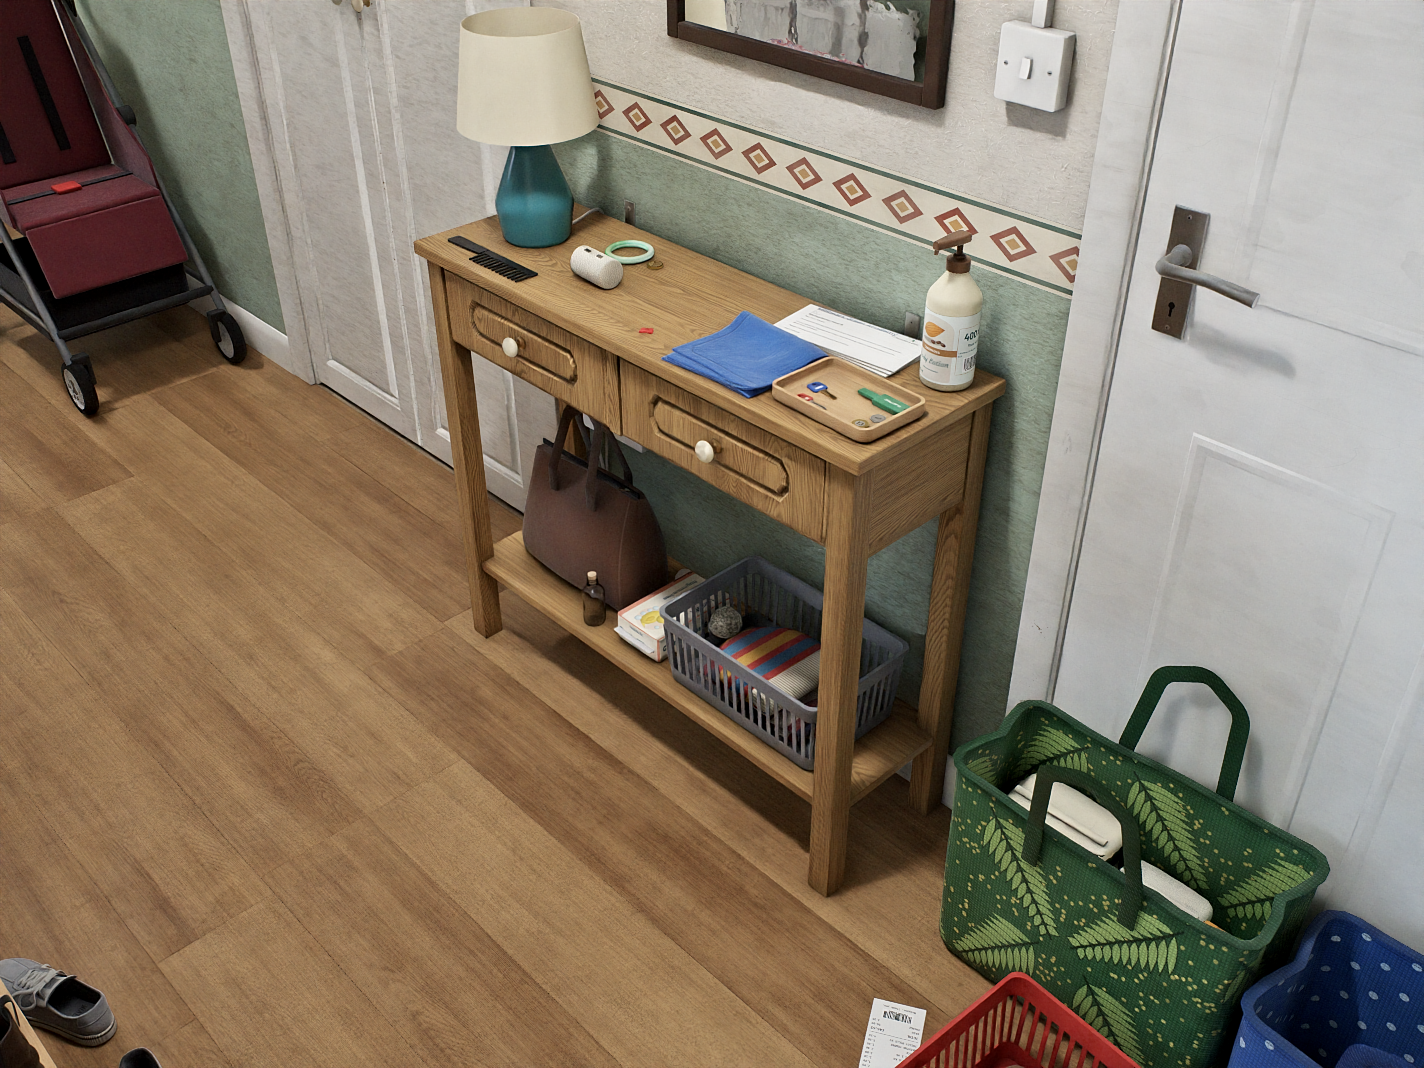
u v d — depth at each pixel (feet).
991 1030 5.965
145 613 8.878
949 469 6.002
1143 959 5.573
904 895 6.910
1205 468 5.425
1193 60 4.800
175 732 7.945
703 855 7.138
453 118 8.358
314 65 9.345
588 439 7.894
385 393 10.624
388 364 10.357
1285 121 4.649
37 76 11.322
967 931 6.400
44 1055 4.568
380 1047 6.211
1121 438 5.663
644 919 6.796
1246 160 4.804
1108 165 5.152
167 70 11.115
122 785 7.594
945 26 5.433
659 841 7.220
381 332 10.209
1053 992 6.064
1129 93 4.980
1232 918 6.041
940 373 5.764
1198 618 5.742
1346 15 4.376
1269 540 5.343
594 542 7.707
